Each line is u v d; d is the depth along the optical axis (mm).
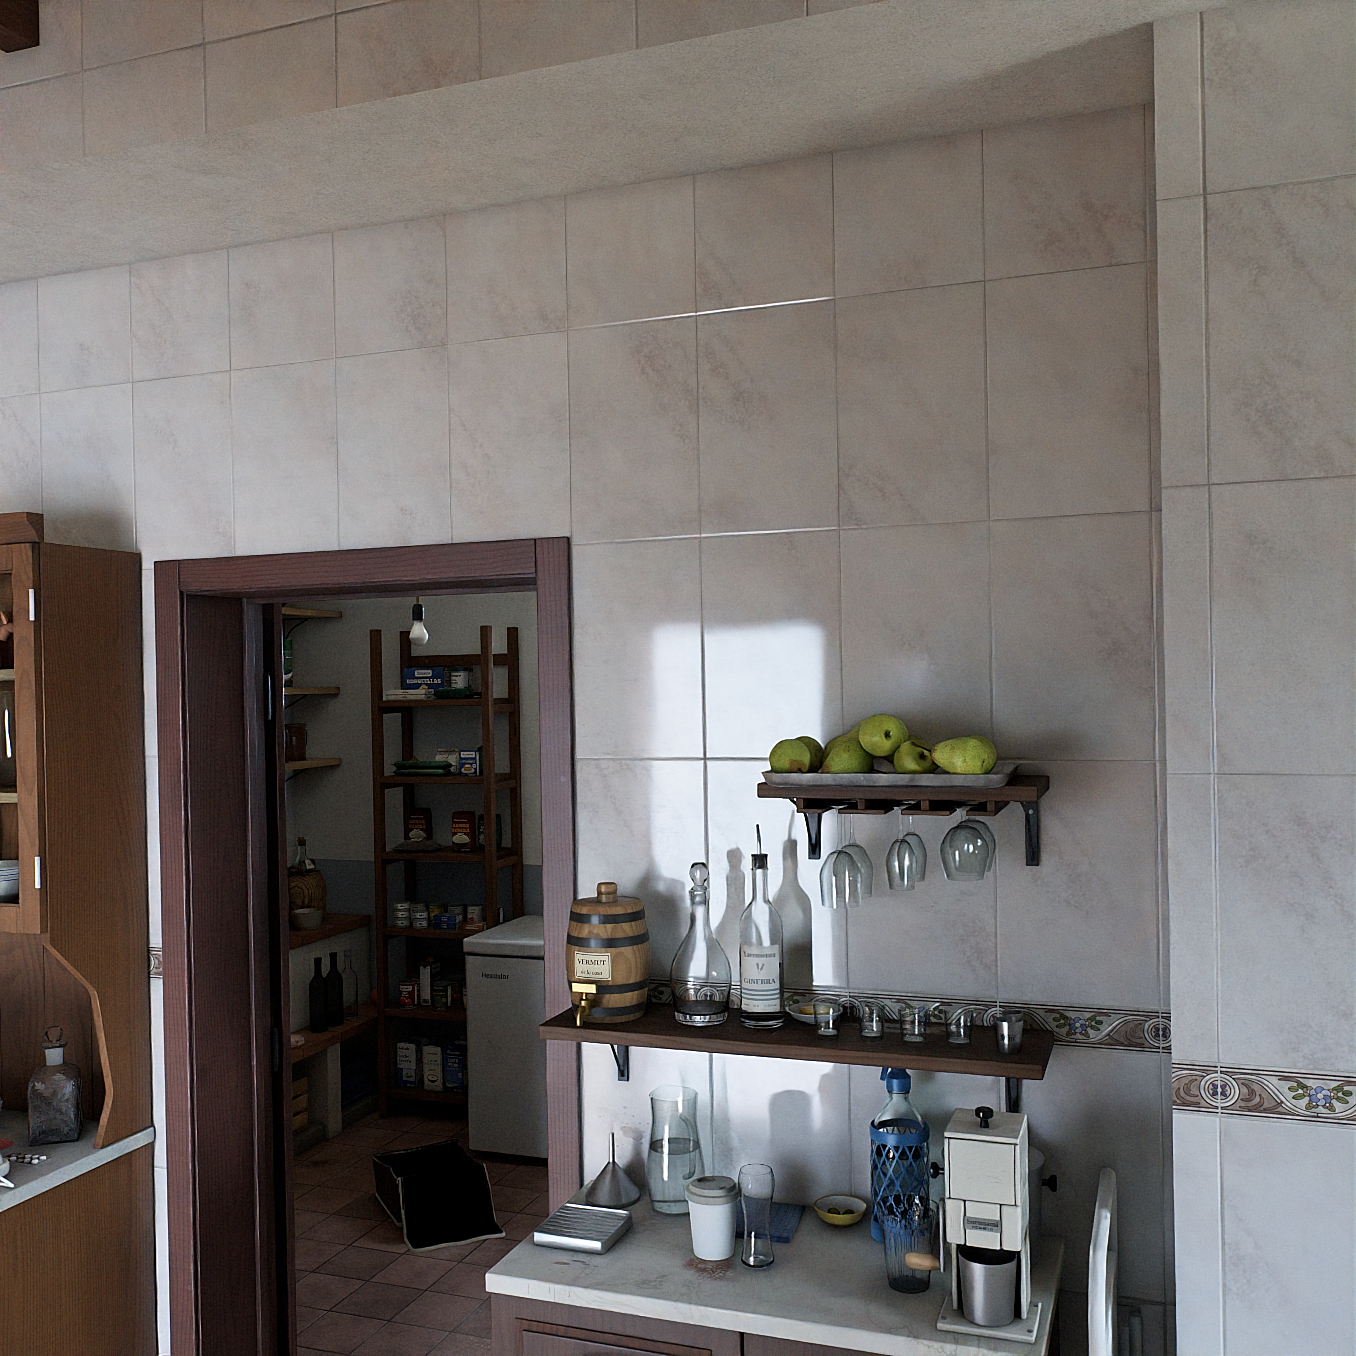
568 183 2446
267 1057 3048
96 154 2274
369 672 5982
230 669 2950
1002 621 2236
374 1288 4067
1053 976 2214
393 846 5948
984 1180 1877
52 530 2942
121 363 2871
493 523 2565
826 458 2337
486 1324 3826
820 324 2338
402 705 5602
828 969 2346
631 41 1933
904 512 2291
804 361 2349
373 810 5657
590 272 2489
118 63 2256
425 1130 5492
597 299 2485
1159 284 1873
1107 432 2175
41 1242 2575
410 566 2613
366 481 2662
